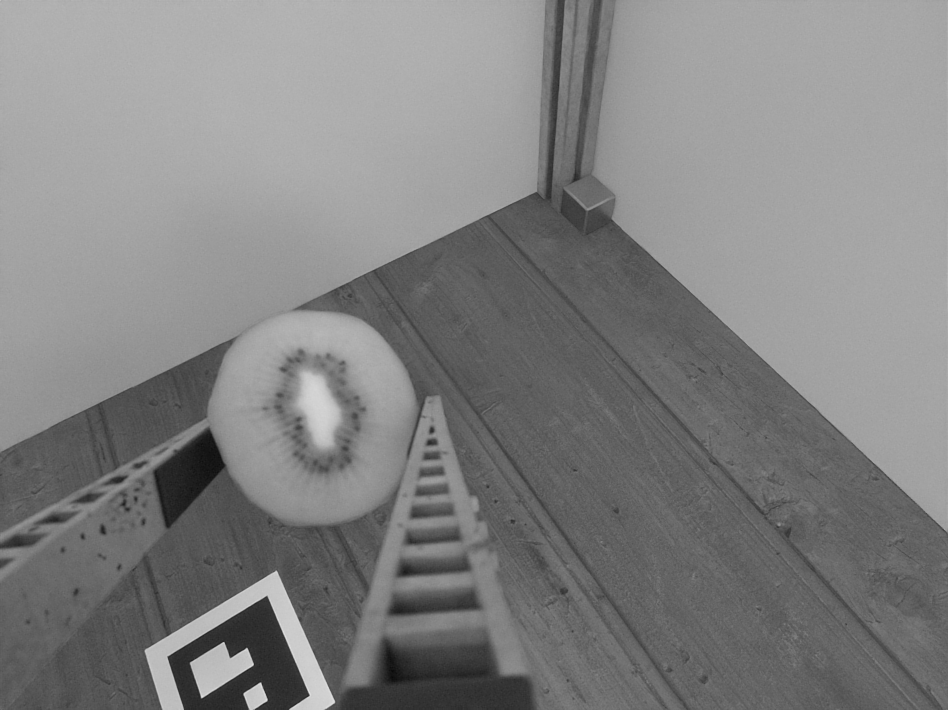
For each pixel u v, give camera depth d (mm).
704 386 503
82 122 358
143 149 389
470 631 69
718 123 434
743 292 496
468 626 70
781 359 494
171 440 149
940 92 298
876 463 456
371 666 64
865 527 432
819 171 381
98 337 472
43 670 403
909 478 434
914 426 409
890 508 439
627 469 466
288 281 541
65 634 99
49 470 487
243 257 495
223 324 535
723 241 488
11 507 471
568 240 602
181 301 492
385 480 155
